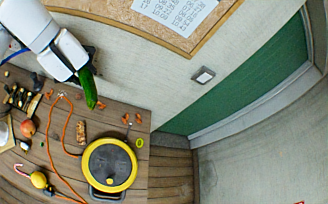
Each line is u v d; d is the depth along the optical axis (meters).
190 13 0.270
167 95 0.611
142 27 0.314
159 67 0.460
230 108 1.149
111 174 0.381
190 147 1.788
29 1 0.051
